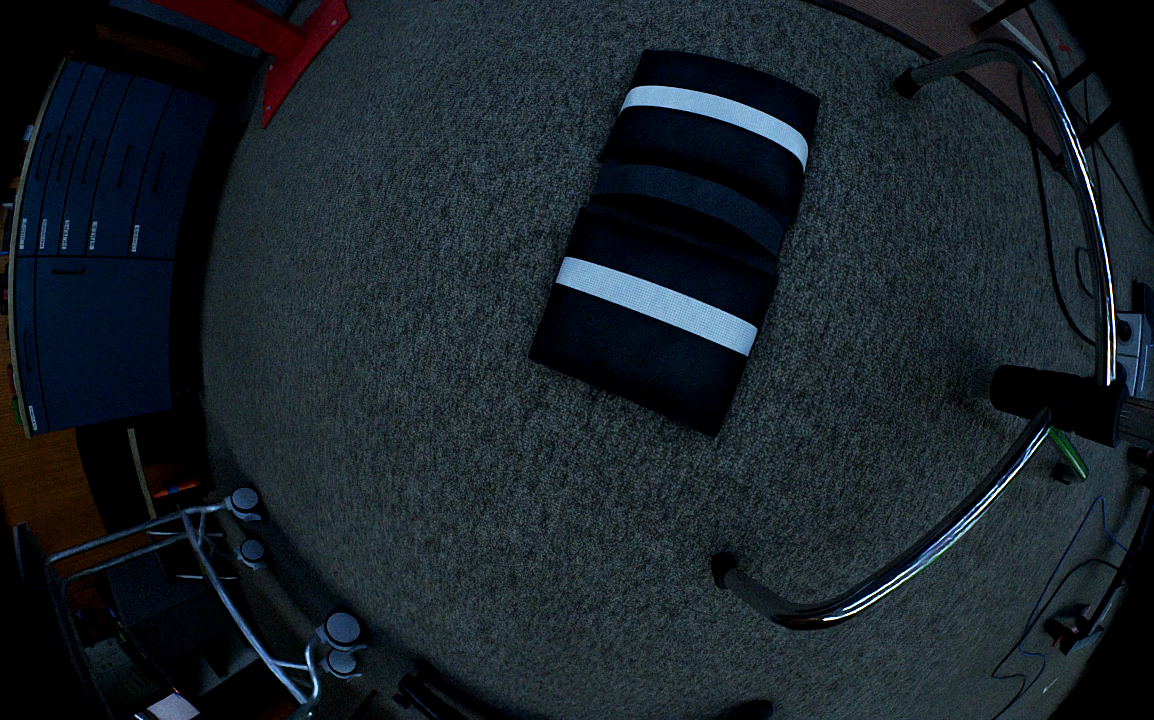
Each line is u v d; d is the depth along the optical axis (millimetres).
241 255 650
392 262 453
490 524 439
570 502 400
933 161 226
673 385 300
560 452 398
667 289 286
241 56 662
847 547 301
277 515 685
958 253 231
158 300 581
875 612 283
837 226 285
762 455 331
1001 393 163
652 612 381
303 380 553
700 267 285
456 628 494
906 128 232
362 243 472
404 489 484
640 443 369
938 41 164
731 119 252
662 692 387
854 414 296
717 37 292
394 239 450
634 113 292
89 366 319
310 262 523
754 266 297
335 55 503
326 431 540
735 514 343
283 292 564
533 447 408
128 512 461
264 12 355
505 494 426
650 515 372
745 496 339
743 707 339
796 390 316
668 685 383
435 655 531
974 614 206
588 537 397
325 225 504
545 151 373
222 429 797
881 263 272
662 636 379
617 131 309
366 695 740
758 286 284
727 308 281
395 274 453
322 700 444
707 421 312
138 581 509
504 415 416
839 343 297
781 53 271
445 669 531
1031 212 160
